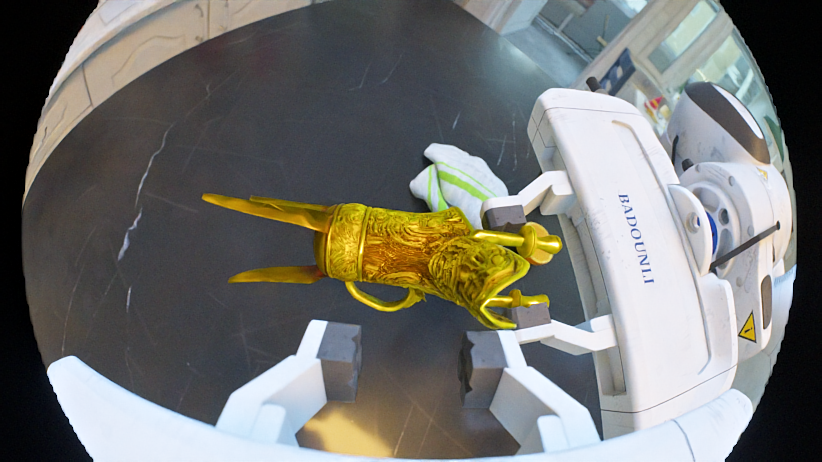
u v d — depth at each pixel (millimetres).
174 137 377
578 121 153
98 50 320
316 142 462
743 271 107
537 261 482
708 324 103
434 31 741
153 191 338
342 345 81
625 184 136
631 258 120
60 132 339
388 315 395
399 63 620
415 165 512
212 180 378
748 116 133
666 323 107
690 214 122
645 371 100
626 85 2018
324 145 465
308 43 554
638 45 1779
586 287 146
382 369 364
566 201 150
